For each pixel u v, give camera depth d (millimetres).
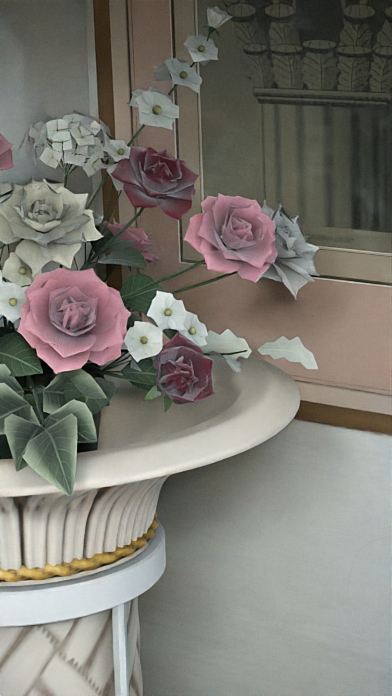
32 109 2198
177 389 1498
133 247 1857
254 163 2133
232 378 1781
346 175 2058
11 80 2160
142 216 2255
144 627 2430
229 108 2137
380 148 2021
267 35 2079
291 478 2220
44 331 1508
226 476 2284
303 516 2221
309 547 2226
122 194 2253
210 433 1566
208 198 1587
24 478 1471
